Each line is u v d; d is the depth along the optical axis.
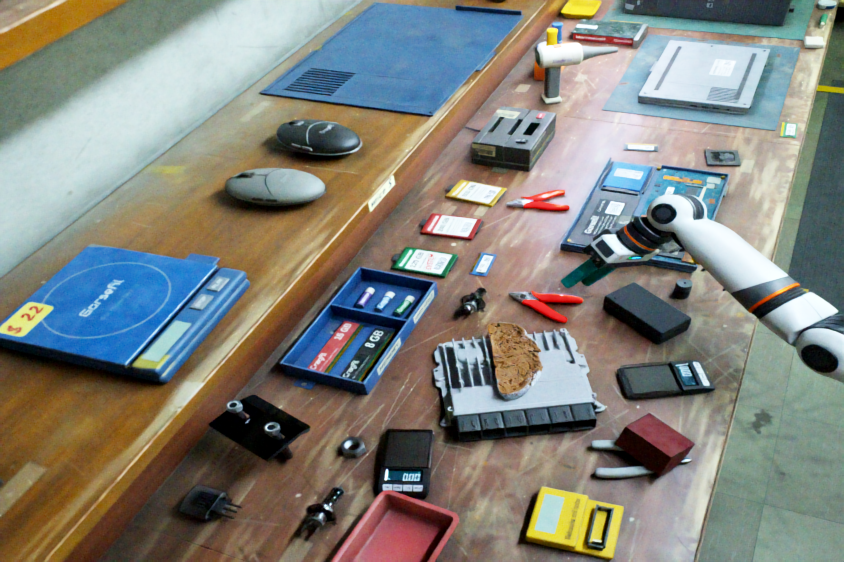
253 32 0.987
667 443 1.003
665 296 1.294
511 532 0.989
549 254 1.393
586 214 1.444
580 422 1.102
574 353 1.178
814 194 2.569
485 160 1.605
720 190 1.482
